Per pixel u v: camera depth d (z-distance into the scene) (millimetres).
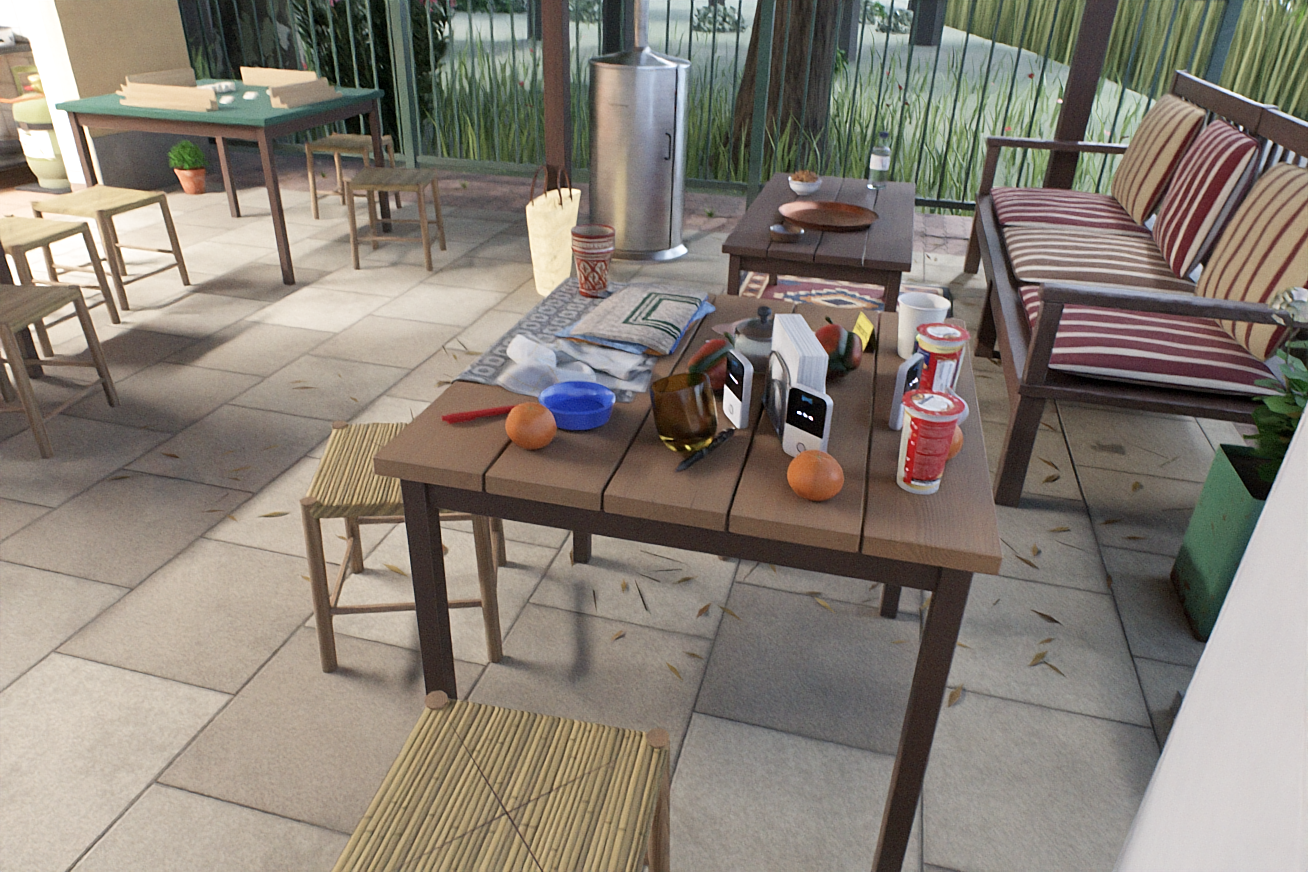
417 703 1613
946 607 1028
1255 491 1725
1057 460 2478
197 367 2872
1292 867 336
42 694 1610
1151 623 1868
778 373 1210
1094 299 1969
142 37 4714
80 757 1488
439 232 3993
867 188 3362
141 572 1928
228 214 4520
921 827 1409
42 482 2238
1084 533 2160
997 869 1348
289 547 2022
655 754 1063
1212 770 586
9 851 1333
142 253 3911
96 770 1466
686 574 1972
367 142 4410
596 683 1669
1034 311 2406
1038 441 2575
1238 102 2793
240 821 1387
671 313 1490
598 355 1369
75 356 2922
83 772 1462
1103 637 1824
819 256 2588
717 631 1807
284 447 2427
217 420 2555
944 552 971
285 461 2361
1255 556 736
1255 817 421
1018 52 4151
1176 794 718
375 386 2783
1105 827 1420
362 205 4756
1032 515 2225
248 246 4047
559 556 2019
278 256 3929
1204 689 768
